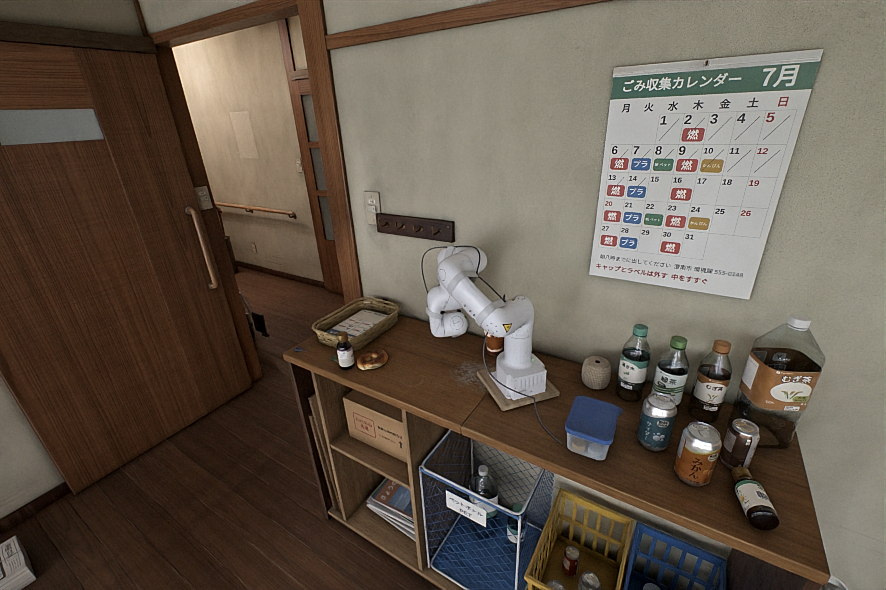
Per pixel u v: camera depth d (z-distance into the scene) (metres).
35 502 1.892
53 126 2.758
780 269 0.939
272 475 2.055
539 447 0.983
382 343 1.471
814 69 0.784
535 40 1.037
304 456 2.164
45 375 1.802
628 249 1.096
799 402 0.884
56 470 1.952
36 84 1.609
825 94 0.794
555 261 1.236
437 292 1.229
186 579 1.596
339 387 1.538
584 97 1.026
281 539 1.736
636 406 1.103
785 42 0.797
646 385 1.185
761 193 0.901
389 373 1.295
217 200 4.870
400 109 1.330
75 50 1.687
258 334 3.448
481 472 1.529
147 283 2.085
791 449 0.943
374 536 1.666
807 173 0.851
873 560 1.063
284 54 3.413
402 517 1.672
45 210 1.702
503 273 1.352
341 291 4.123
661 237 1.042
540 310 1.329
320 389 1.452
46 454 1.907
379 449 1.509
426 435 1.348
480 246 1.362
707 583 1.302
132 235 1.989
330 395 1.503
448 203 1.366
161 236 2.100
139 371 2.130
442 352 1.398
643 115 0.967
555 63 1.032
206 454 2.205
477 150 1.238
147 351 2.145
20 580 1.574
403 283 1.624
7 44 1.522
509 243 1.298
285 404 2.573
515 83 1.104
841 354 0.936
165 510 1.891
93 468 2.029
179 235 2.174
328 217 3.830
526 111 1.116
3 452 1.775
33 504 1.887
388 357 1.383
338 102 1.459
